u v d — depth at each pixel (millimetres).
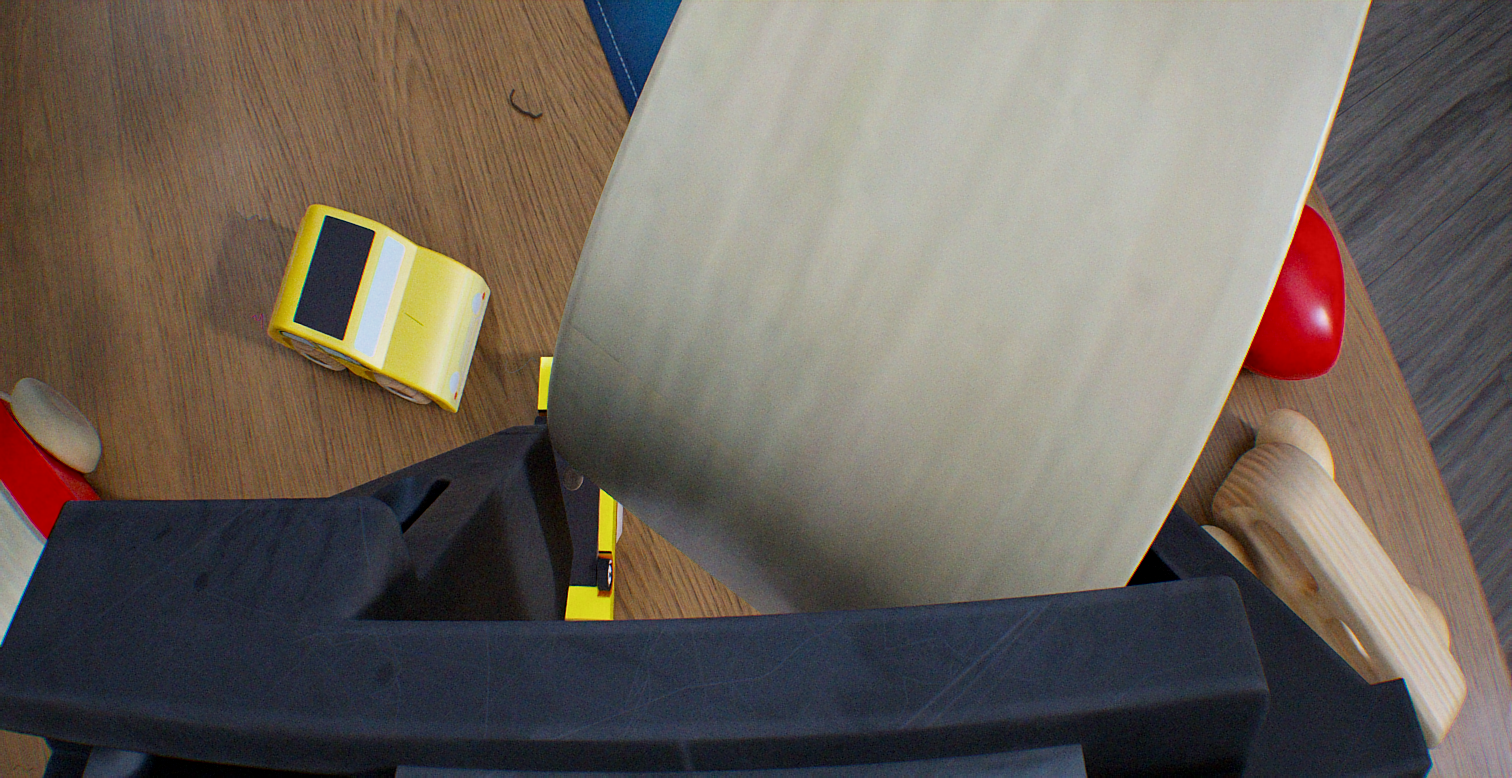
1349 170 1212
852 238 78
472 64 483
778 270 80
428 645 60
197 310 471
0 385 476
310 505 69
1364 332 418
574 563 404
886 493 83
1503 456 1111
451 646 60
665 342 85
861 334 80
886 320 79
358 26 494
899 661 57
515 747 56
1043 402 77
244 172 484
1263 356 390
